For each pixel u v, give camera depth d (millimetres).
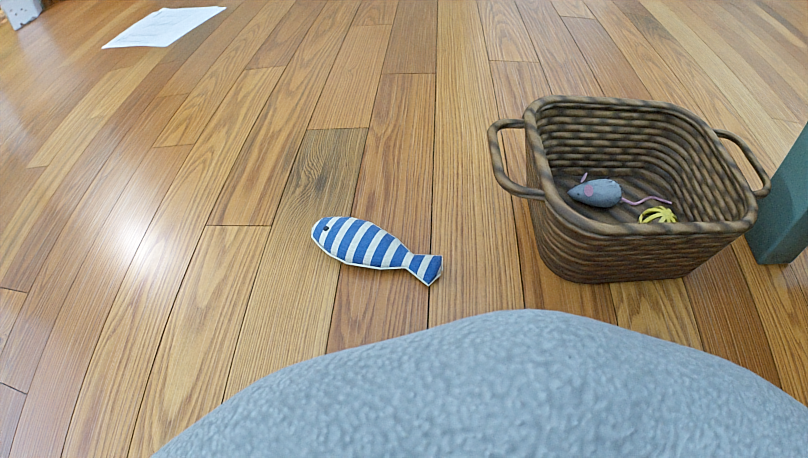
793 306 310
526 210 408
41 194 476
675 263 309
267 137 506
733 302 323
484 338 163
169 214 429
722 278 341
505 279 358
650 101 361
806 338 286
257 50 683
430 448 133
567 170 424
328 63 623
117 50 808
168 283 369
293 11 800
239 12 840
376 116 520
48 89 737
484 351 155
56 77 779
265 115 540
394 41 661
